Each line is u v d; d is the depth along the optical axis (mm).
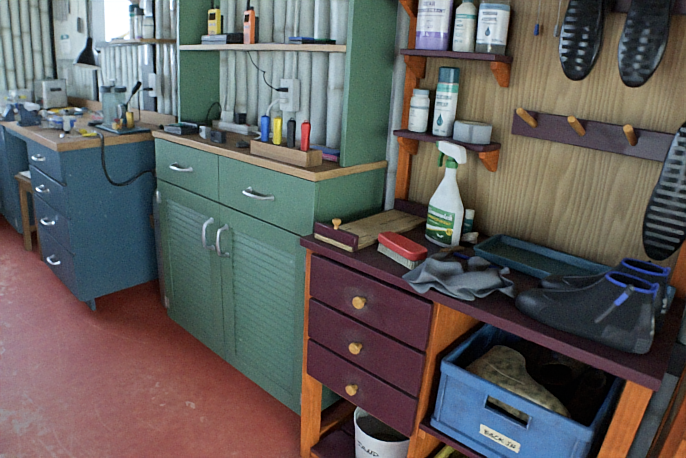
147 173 2358
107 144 2149
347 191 1446
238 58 1985
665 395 1111
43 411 1620
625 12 962
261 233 1554
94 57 2314
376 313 1134
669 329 877
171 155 1860
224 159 1610
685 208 850
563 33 935
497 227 1323
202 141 1708
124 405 1702
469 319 1188
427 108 1328
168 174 1910
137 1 3021
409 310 1062
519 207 1264
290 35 1744
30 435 1503
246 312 1739
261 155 1497
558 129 1125
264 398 1813
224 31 2029
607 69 1032
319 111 1739
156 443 1541
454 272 1011
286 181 1413
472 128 1199
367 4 1285
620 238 1096
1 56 3347
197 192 1778
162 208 2011
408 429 1144
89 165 2121
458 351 1105
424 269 999
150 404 1723
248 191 1529
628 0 948
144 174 2347
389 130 1539
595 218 1129
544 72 1135
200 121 2056
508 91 1212
